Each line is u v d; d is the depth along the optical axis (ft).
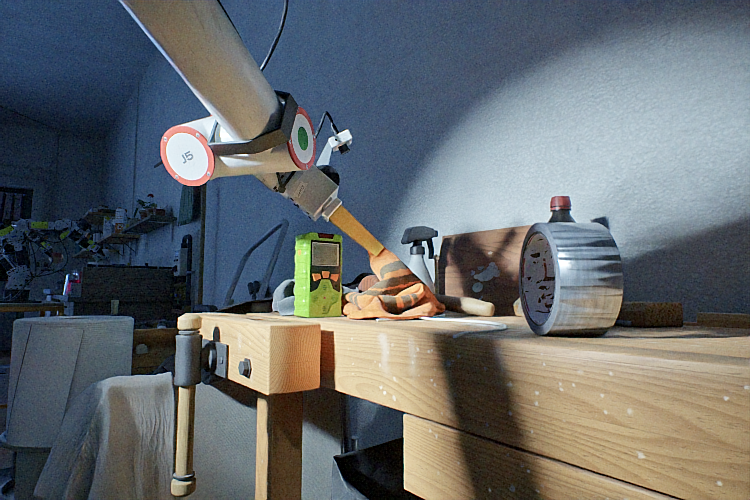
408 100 4.320
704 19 2.450
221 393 2.996
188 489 2.167
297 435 2.566
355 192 4.920
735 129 2.312
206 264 8.621
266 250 6.573
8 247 26.000
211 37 1.527
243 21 7.703
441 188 3.905
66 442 2.620
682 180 2.492
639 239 2.648
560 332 1.428
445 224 3.843
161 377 2.810
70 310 9.424
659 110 2.589
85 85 15.195
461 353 1.461
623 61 2.764
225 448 2.935
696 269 2.411
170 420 2.787
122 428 2.629
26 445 3.008
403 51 4.412
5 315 23.549
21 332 3.192
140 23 1.456
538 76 3.232
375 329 1.813
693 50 2.483
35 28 11.881
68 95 15.954
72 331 3.212
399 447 2.936
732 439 0.906
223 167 2.068
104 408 2.583
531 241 1.590
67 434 2.635
